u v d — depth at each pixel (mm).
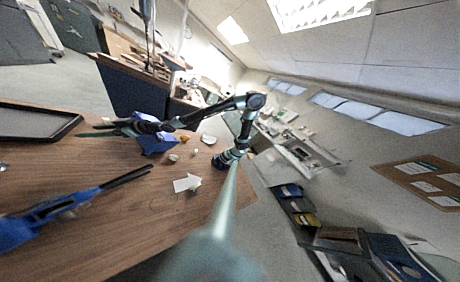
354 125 1392
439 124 997
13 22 1105
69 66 1669
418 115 1079
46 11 1693
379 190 1159
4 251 166
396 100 1146
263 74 3043
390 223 1076
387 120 1239
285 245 1164
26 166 251
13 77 1070
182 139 592
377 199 1161
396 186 1080
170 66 975
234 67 3664
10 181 224
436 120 1002
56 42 1710
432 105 993
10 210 200
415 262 759
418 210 972
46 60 1458
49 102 1059
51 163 276
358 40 890
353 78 1302
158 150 456
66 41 2002
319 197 1574
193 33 2660
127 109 1216
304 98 1980
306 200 1511
